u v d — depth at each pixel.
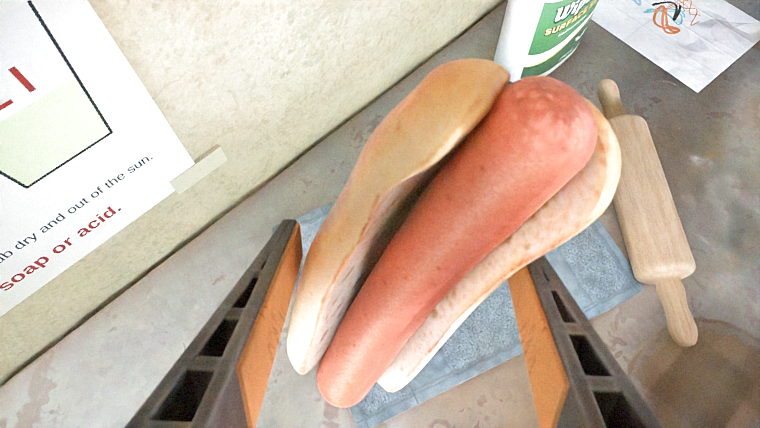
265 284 0.116
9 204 0.280
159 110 0.311
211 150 0.371
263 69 0.358
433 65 0.504
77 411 0.365
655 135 0.460
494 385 0.366
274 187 0.445
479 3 0.516
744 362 0.368
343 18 0.382
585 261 0.402
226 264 0.413
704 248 0.409
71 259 0.342
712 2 0.532
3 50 0.227
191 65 0.311
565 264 0.402
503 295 0.391
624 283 0.393
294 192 0.442
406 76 0.509
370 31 0.417
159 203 0.373
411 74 0.499
